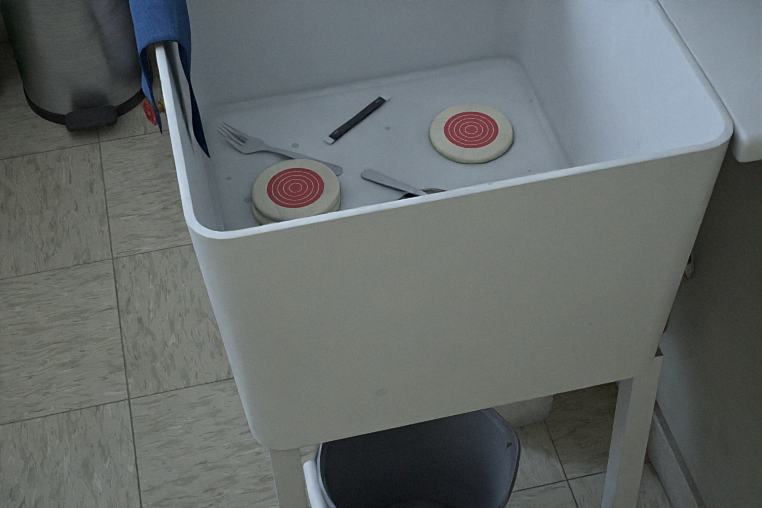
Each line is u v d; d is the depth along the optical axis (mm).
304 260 1041
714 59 1129
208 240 1005
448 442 1719
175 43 1471
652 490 1820
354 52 1566
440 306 1135
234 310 1077
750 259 1400
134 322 2065
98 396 1966
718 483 1629
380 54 1577
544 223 1077
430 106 1569
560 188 1046
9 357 2024
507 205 1047
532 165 1491
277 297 1071
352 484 1714
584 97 1401
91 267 2151
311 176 1463
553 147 1511
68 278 2135
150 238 2193
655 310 1221
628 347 1261
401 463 1759
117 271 2143
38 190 2283
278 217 1422
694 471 1710
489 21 1580
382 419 1258
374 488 1767
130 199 2260
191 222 1012
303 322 1106
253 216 1449
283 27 1519
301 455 1880
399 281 1093
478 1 1556
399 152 1514
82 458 1889
